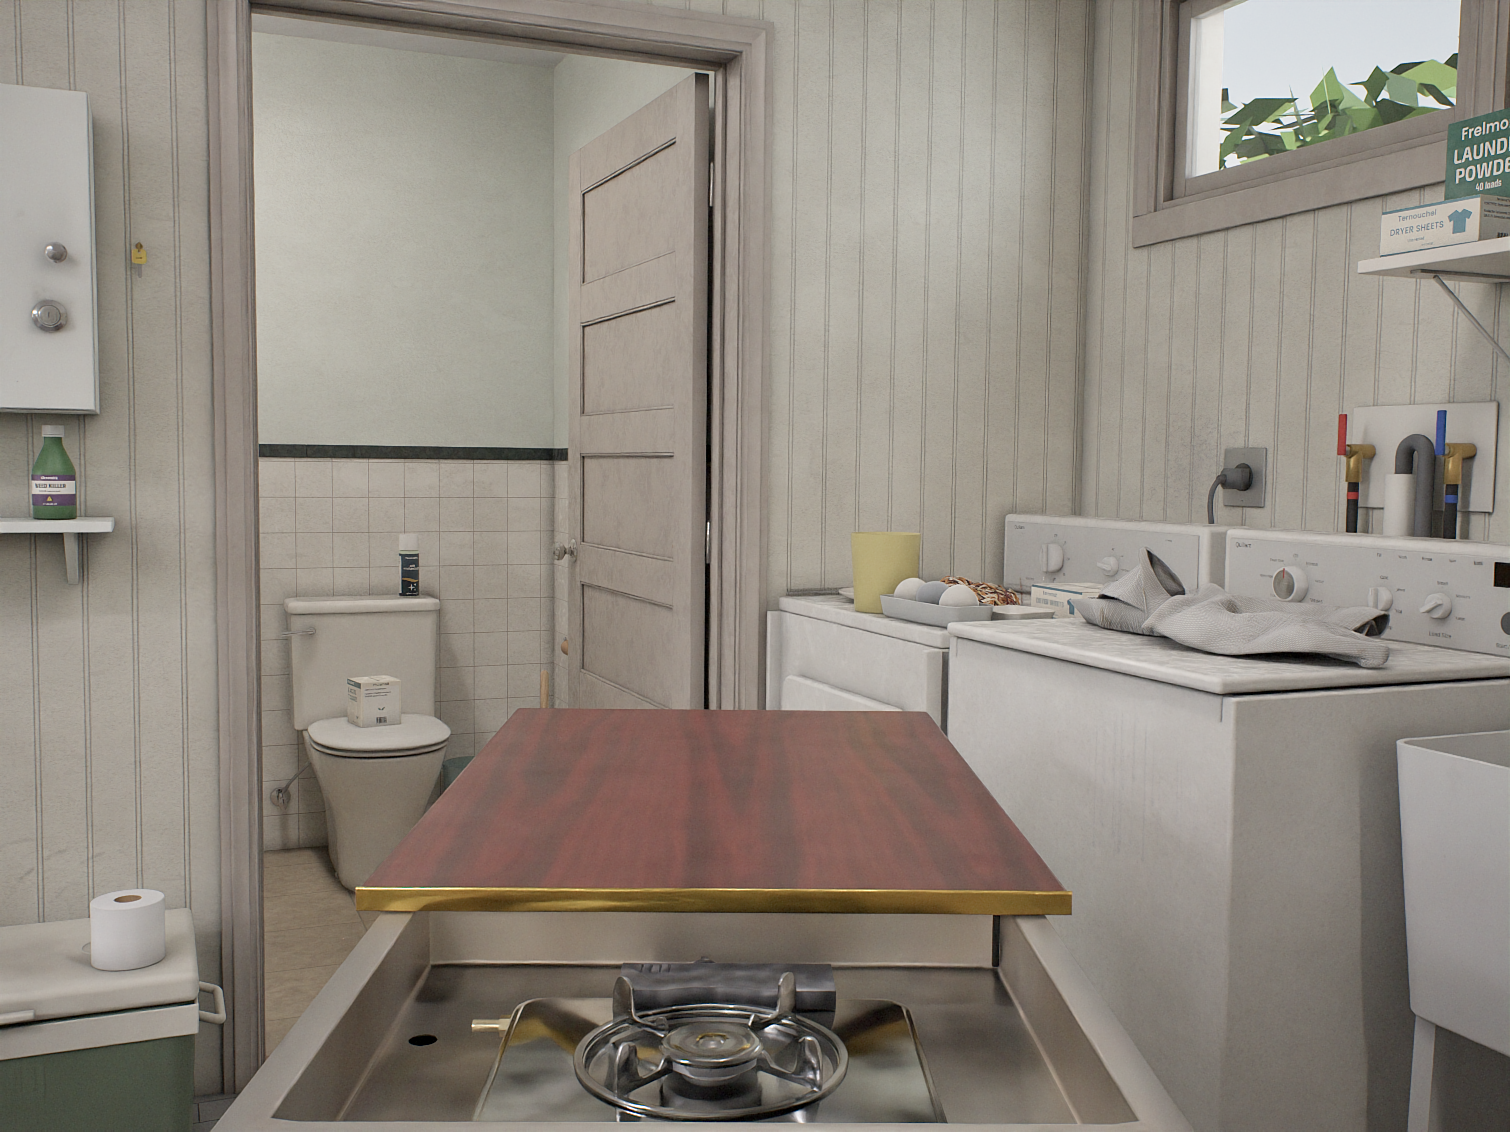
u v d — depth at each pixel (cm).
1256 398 285.7
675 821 139.7
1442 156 242.6
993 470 329.9
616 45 294.0
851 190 311.2
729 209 306.0
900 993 118.0
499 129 453.8
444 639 458.4
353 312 440.7
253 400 267.5
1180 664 190.3
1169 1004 190.0
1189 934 186.1
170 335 261.3
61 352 237.7
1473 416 238.4
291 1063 87.9
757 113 300.2
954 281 322.5
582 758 168.9
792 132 305.0
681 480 323.6
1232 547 258.8
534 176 459.1
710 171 314.2
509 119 454.8
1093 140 333.1
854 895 117.5
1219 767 180.3
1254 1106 183.3
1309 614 219.8
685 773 161.4
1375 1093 191.2
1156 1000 192.5
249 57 270.0
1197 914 184.6
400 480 449.6
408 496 450.9
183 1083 232.2
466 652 461.4
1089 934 206.0
